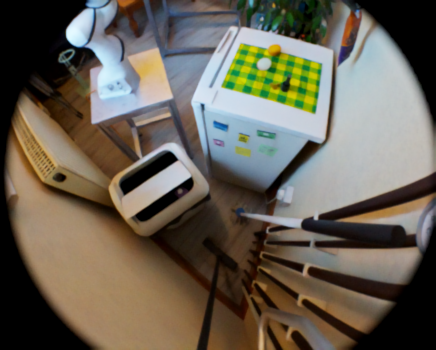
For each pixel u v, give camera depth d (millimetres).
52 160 566
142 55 964
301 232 651
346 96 594
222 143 864
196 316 649
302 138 651
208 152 1035
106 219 845
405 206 253
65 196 684
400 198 207
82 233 561
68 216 576
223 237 1306
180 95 1723
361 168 409
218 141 858
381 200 238
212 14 2057
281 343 481
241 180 1275
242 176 1197
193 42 1981
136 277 592
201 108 690
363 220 349
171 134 1583
